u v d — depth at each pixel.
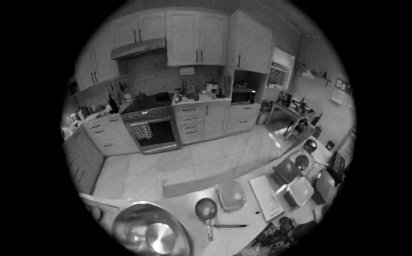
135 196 0.876
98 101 1.124
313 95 1.769
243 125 1.859
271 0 0.648
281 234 0.155
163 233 0.190
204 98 1.341
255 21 0.770
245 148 1.704
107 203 0.207
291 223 0.179
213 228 0.225
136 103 1.218
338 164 0.253
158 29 0.771
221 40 1.080
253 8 0.957
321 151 0.465
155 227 0.202
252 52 1.047
